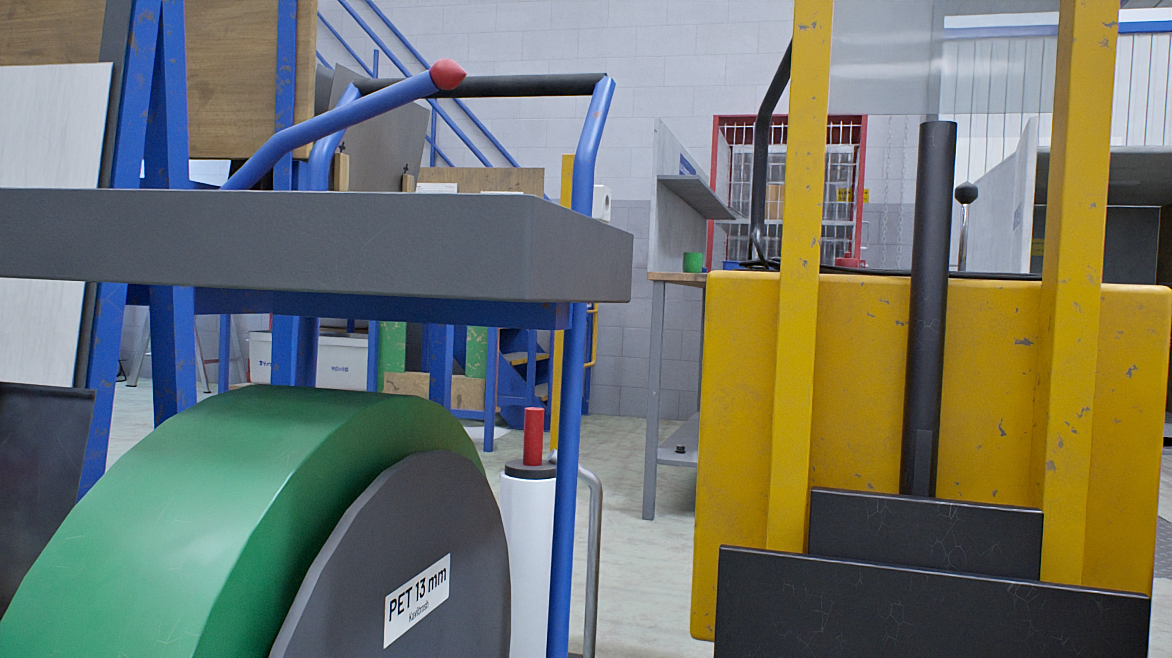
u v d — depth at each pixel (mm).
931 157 1328
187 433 632
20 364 1062
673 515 3185
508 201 554
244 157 1361
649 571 2521
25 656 509
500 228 556
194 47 1380
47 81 1096
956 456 1395
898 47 5261
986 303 1378
